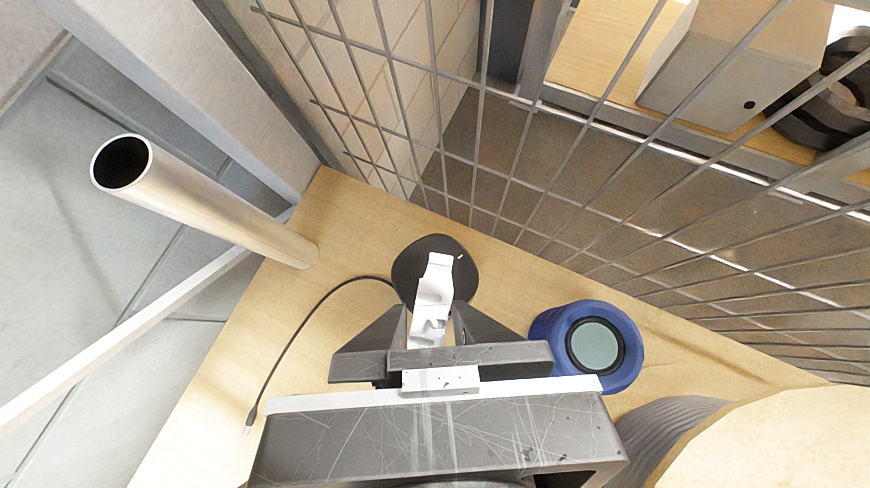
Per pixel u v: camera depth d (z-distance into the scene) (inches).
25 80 10.38
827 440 8.08
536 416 3.70
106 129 12.76
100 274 14.70
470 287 13.58
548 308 15.92
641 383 14.37
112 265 15.01
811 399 8.33
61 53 10.84
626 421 13.41
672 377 14.35
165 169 8.37
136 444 20.70
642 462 10.87
